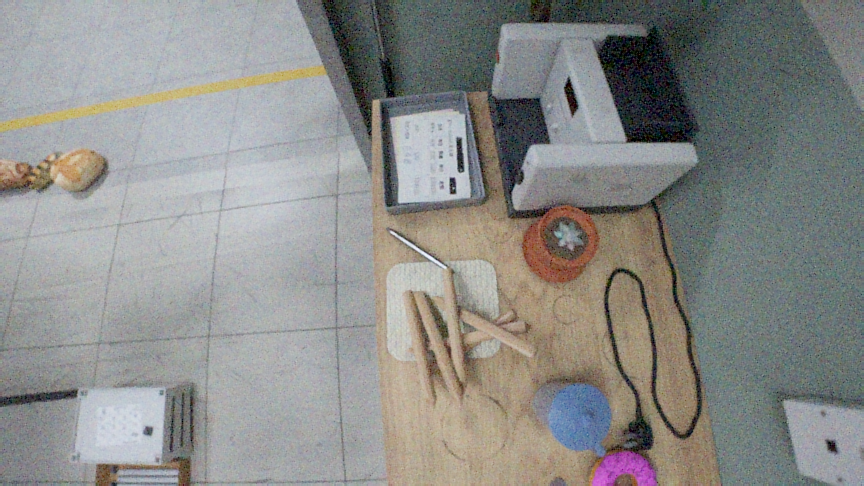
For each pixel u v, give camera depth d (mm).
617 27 428
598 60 413
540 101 545
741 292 393
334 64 751
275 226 1329
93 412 999
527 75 493
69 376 1160
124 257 1293
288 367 1189
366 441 1128
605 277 509
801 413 291
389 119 575
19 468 1065
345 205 1353
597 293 503
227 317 1233
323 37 673
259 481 1083
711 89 401
